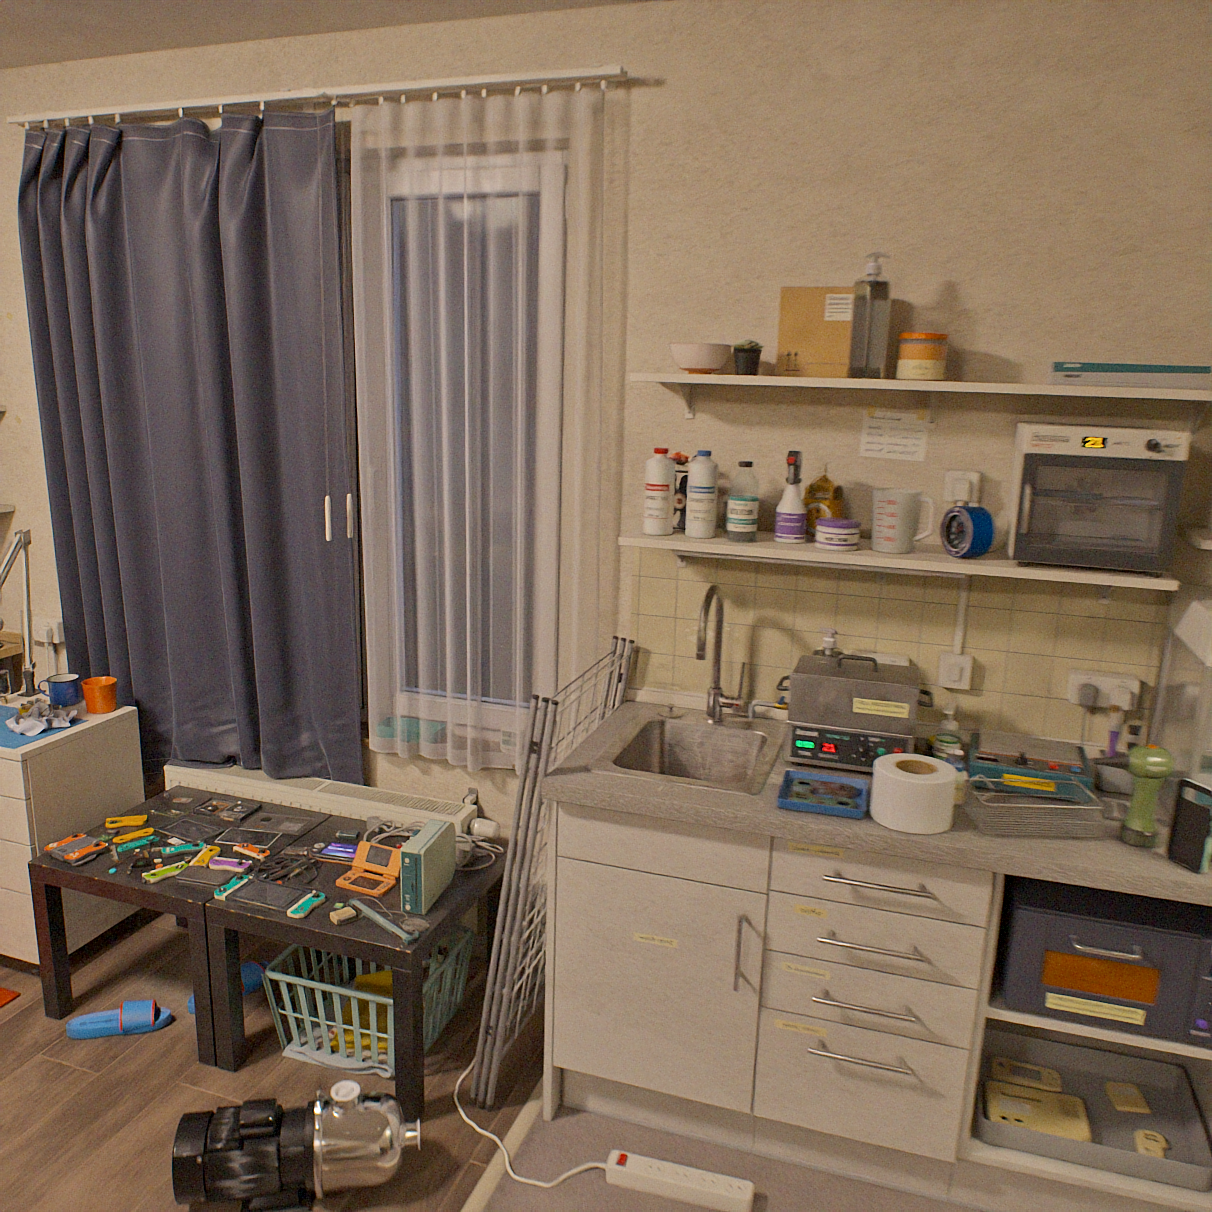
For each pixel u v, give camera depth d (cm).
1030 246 217.6
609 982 220.2
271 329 272.4
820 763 220.4
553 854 218.4
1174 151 205.5
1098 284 214.8
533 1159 221.1
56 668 331.9
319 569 282.2
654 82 235.9
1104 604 226.1
